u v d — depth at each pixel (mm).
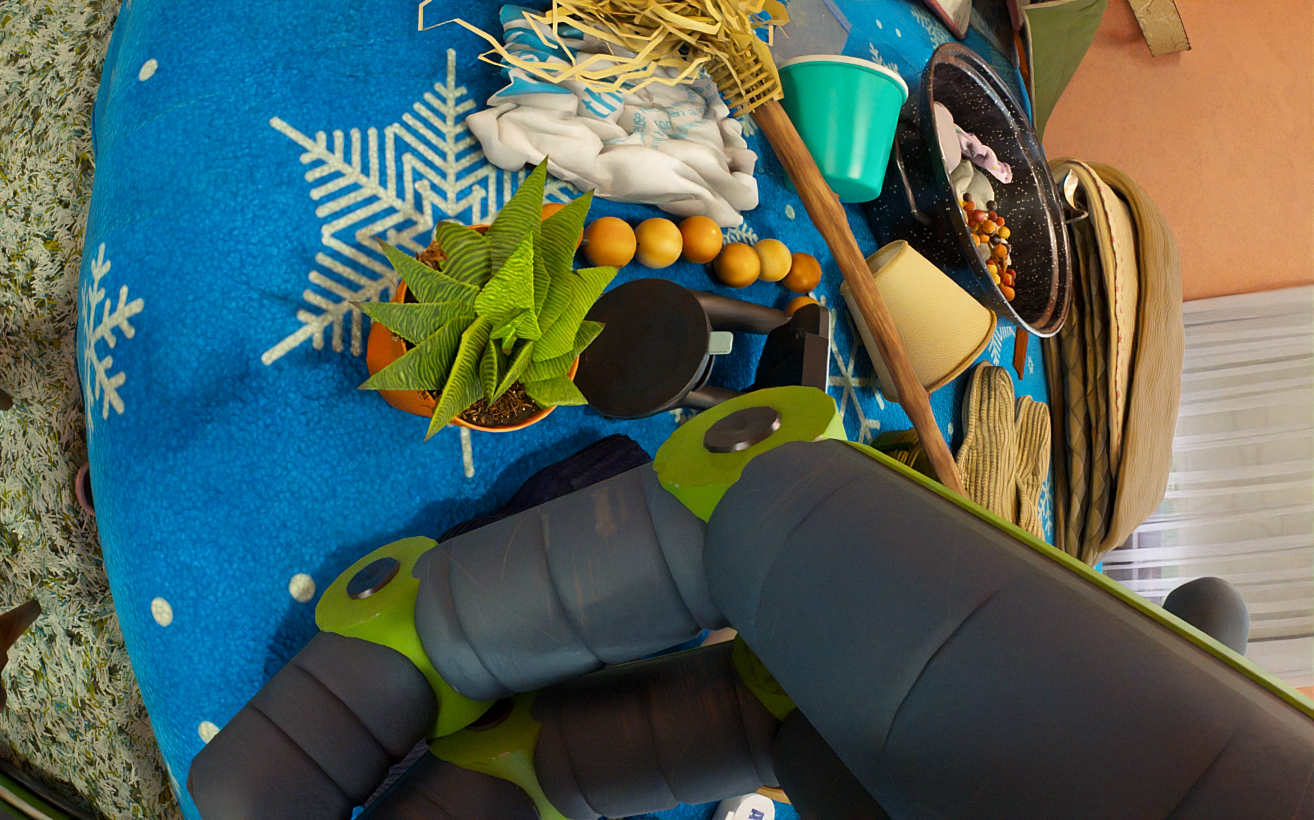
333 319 305
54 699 544
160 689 240
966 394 742
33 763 489
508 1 388
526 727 61
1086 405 981
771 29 447
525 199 276
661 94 453
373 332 306
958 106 790
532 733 60
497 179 377
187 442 252
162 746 247
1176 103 1373
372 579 62
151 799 616
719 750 58
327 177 306
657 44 393
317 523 293
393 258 237
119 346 240
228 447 265
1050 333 707
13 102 516
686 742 58
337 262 309
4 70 487
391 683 55
